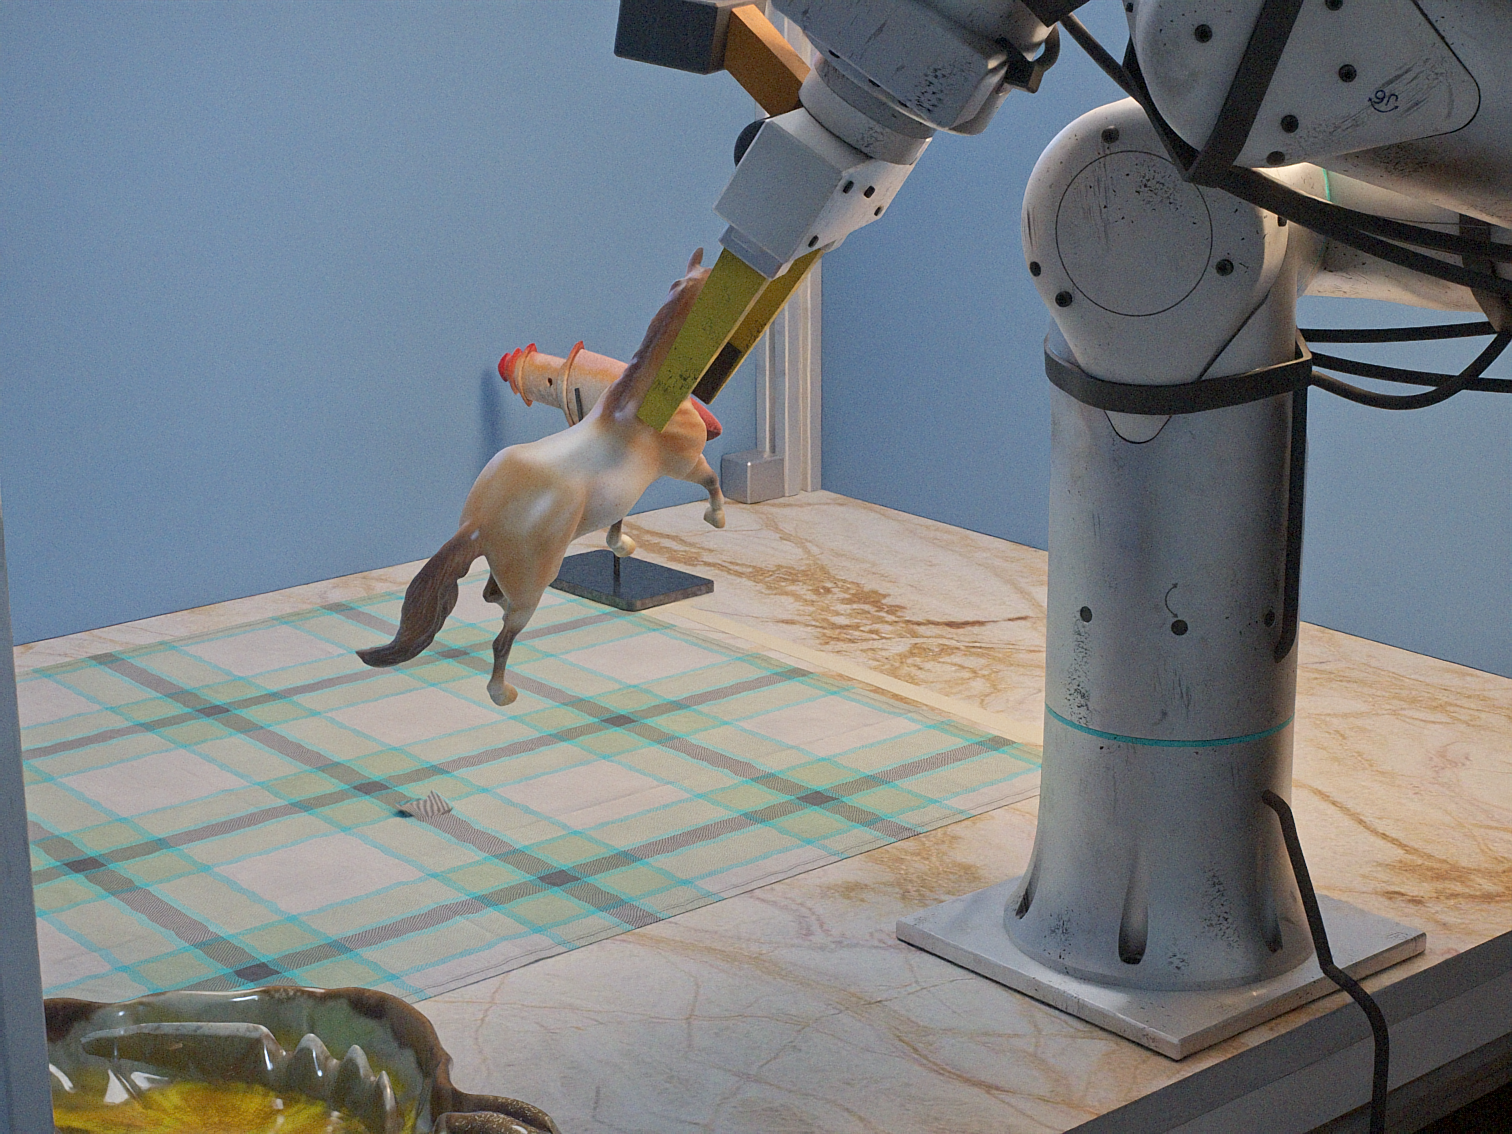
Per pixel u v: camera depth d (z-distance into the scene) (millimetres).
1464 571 1824
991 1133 1197
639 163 2168
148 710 1759
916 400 2206
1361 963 1345
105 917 1431
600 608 1976
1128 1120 1227
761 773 1641
